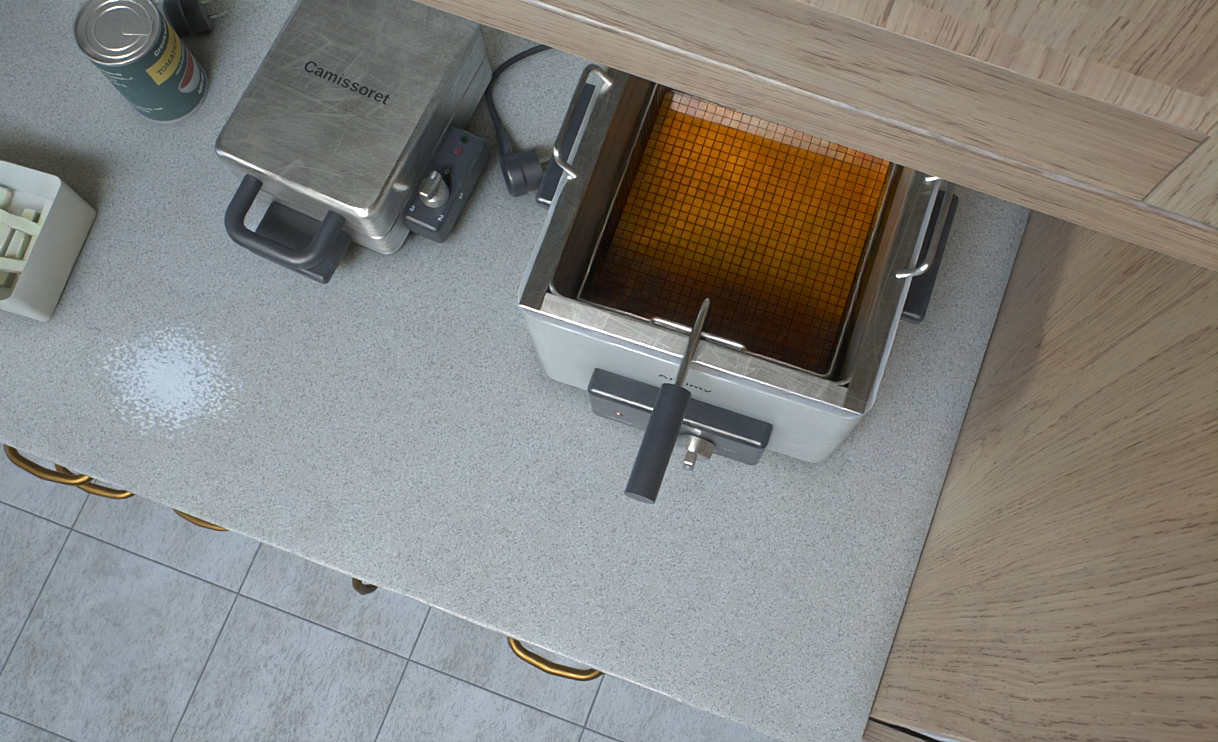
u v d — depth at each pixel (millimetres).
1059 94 414
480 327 1027
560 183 844
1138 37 375
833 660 960
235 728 1812
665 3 450
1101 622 517
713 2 438
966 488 899
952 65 420
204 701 1822
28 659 1837
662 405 762
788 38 442
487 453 1000
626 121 913
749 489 993
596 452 1000
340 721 1815
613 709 1819
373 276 1038
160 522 1888
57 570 1869
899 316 820
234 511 988
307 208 982
